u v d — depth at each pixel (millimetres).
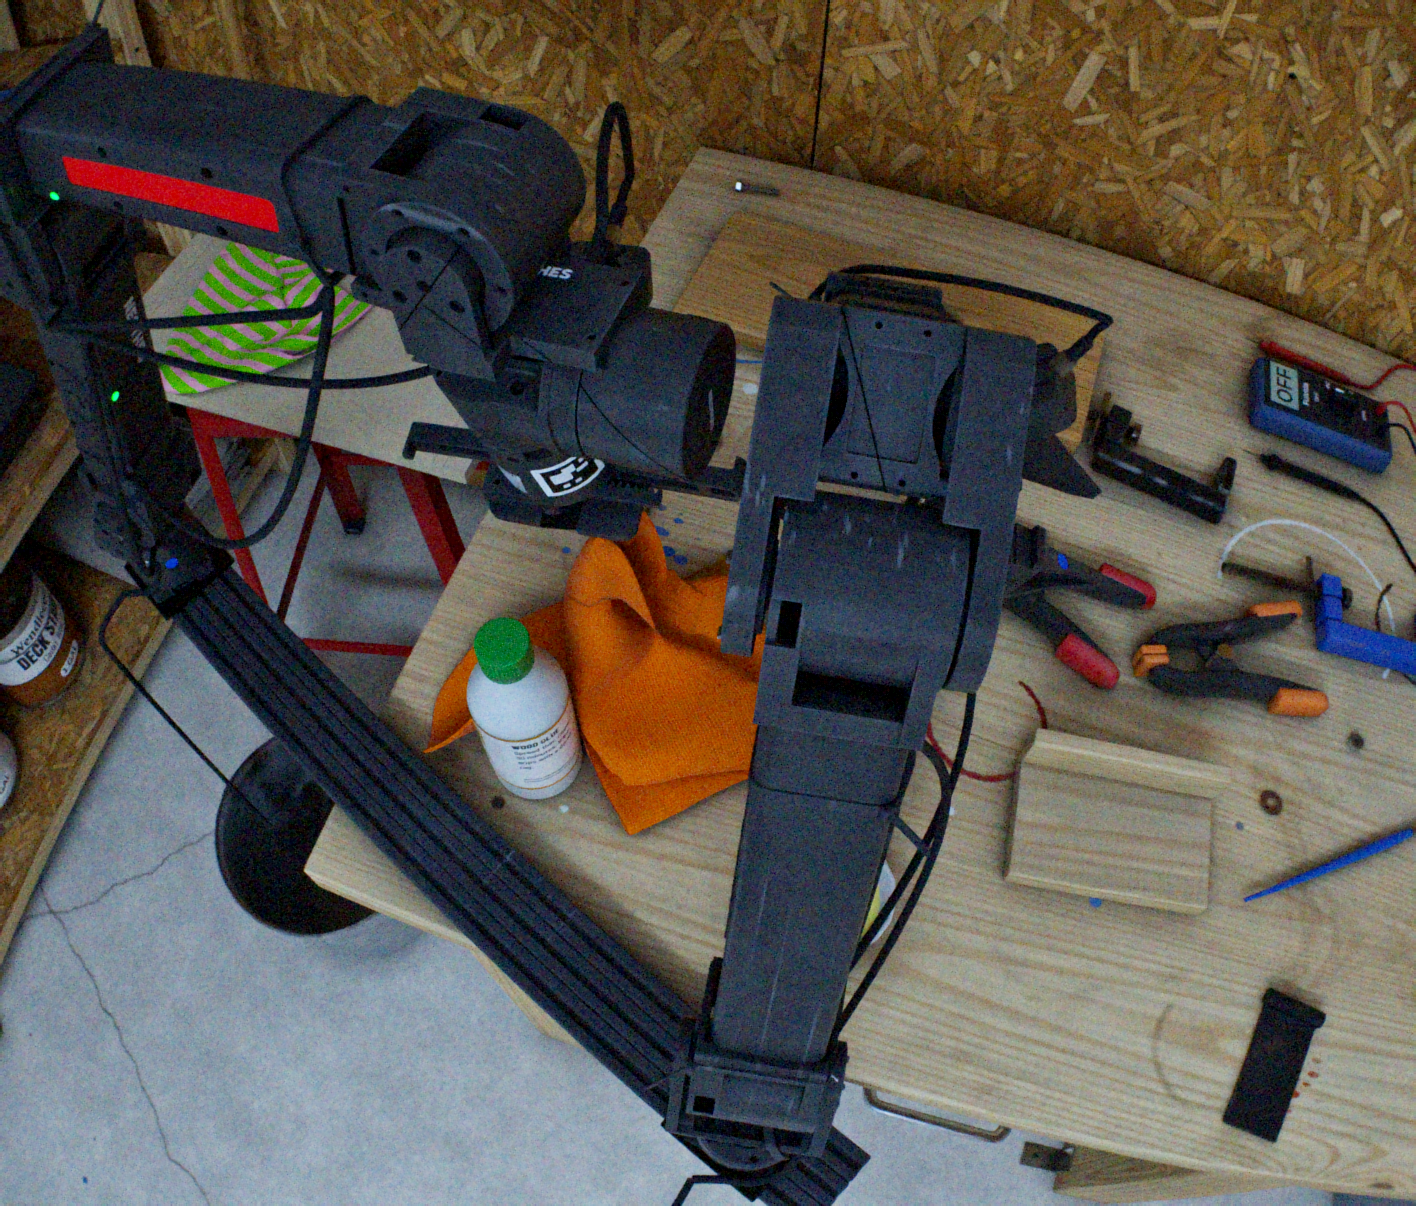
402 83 1109
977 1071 614
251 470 1673
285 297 1097
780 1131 512
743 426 859
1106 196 960
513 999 1131
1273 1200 1240
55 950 1379
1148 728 732
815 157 1043
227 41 1029
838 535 331
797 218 992
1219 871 679
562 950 629
